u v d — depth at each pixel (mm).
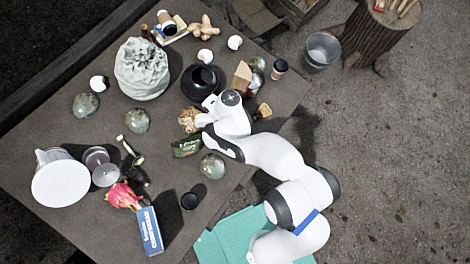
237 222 1608
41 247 2203
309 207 972
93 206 1405
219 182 1499
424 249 2507
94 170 1280
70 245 2223
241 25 2926
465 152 2799
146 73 1401
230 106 1256
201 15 1767
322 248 2413
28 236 2214
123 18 2674
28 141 1457
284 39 2936
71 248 2219
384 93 2887
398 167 2686
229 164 1531
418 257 2483
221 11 2944
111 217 1400
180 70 1651
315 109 2758
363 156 2678
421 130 2813
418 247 2506
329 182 995
